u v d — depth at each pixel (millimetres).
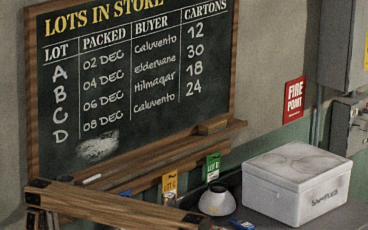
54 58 3682
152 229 2551
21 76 3623
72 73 3766
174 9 4073
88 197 2625
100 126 3946
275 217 4397
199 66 4277
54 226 2761
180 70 4197
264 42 4596
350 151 5170
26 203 2679
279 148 4595
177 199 4394
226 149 4561
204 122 4361
